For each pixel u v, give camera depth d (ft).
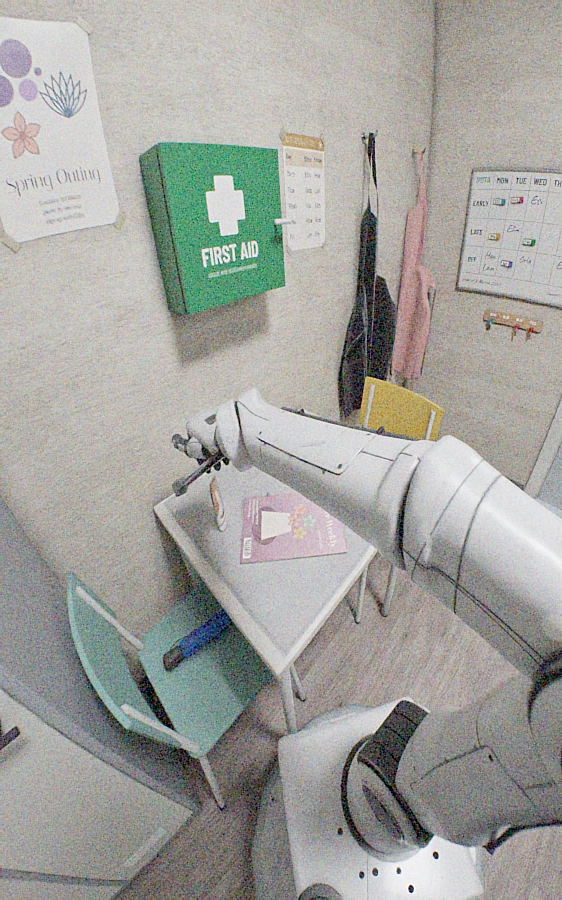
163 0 1.573
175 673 2.661
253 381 3.456
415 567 0.552
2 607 1.228
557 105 3.083
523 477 5.587
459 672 3.724
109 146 1.766
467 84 3.768
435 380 6.265
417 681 3.718
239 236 2.320
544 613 0.385
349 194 3.582
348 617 4.469
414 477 0.532
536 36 2.833
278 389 3.809
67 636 1.949
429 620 4.301
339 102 2.975
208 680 2.606
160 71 1.782
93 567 2.699
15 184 1.476
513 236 4.240
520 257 4.285
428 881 1.150
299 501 2.835
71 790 1.426
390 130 3.726
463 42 3.500
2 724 1.036
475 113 3.890
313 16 2.365
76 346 2.058
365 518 0.636
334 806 1.447
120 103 1.704
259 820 2.280
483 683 3.578
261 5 2.021
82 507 2.458
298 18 2.280
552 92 3.047
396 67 3.384
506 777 0.511
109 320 2.168
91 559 2.660
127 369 2.389
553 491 5.933
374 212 4.061
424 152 4.156
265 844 2.145
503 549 0.432
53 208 1.673
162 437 2.831
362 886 1.179
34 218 1.617
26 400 1.922
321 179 3.177
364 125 3.358
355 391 4.921
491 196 4.230
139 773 1.846
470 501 0.477
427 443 0.607
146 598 3.297
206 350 2.878
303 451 0.851
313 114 2.806
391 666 3.895
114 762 1.626
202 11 1.770
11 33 1.128
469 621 0.510
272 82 2.383
